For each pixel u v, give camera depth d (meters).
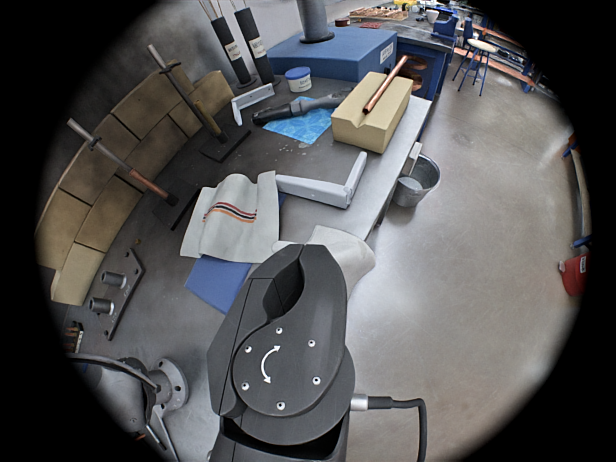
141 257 0.378
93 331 0.323
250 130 0.456
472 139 1.261
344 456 0.052
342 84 0.491
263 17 0.552
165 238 0.383
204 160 0.460
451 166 1.199
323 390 0.059
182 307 0.310
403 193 1.011
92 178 0.318
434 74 0.686
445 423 0.619
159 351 0.281
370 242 1.105
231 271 0.318
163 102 0.394
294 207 0.348
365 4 0.946
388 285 0.993
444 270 0.957
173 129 0.465
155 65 0.379
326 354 0.071
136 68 0.337
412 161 0.541
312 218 0.332
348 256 0.226
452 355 0.773
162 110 0.405
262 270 0.120
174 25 0.337
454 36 0.550
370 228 0.307
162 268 0.353
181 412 0.227
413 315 0.904
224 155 0.432
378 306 0.960
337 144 0.391
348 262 0.228
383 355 0.855
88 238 0.353
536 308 0.719
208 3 0.359
